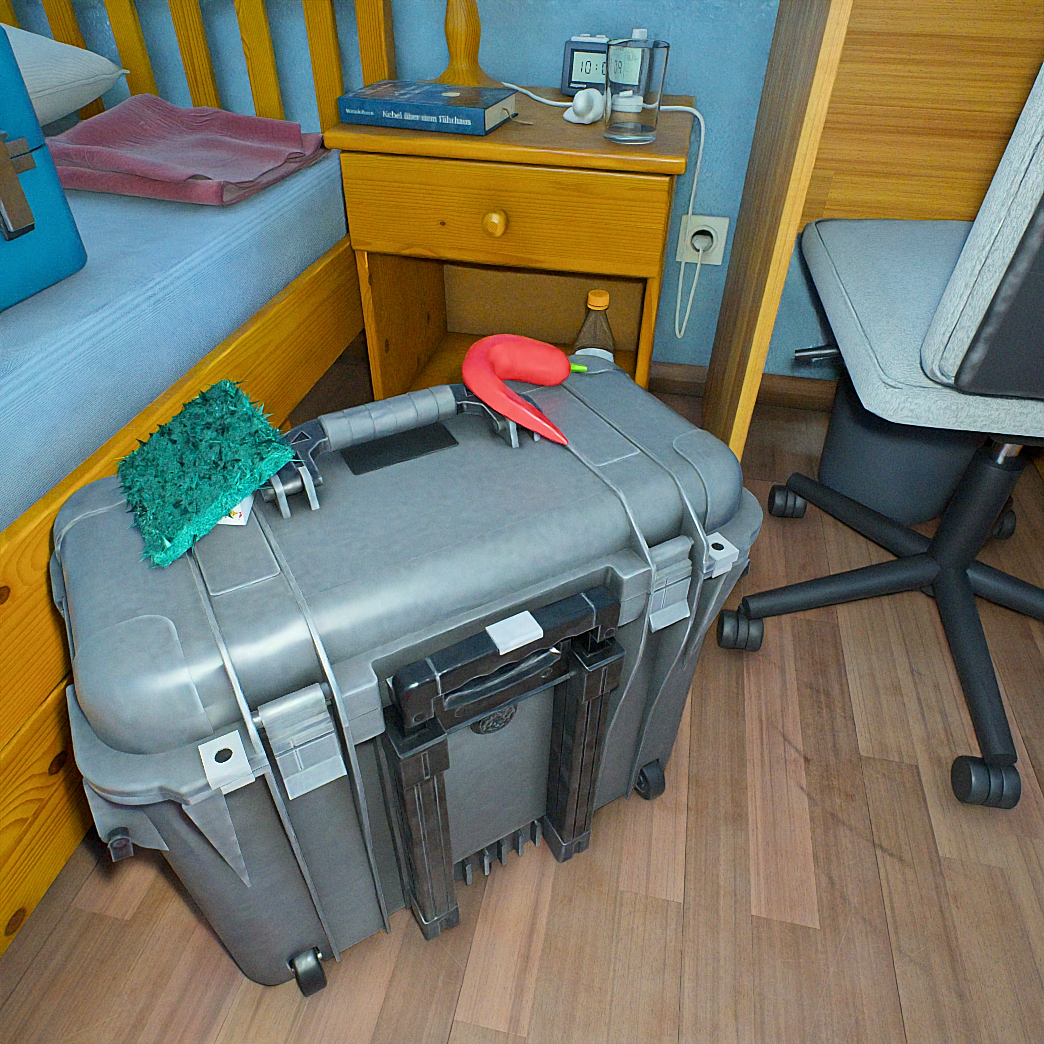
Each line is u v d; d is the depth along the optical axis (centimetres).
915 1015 65.0
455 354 139.7
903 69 98.9
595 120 97.9
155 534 42.7
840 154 106.5
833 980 67.0
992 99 99.0
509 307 141.5
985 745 77.9
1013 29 94.1
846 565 109.6
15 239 66.2
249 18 117.0
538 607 49.9
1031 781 82.8
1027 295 47.2
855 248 80.1
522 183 91.6
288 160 106.2
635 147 88.7
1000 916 71.5
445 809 54.3
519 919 70.5
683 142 91.0
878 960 68.3
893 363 61.4
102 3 124.3
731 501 55.9
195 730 41.1
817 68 63.3
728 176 122.0
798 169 68.4
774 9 107.1
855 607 103.0
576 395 62.0
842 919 71.0
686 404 144.3
